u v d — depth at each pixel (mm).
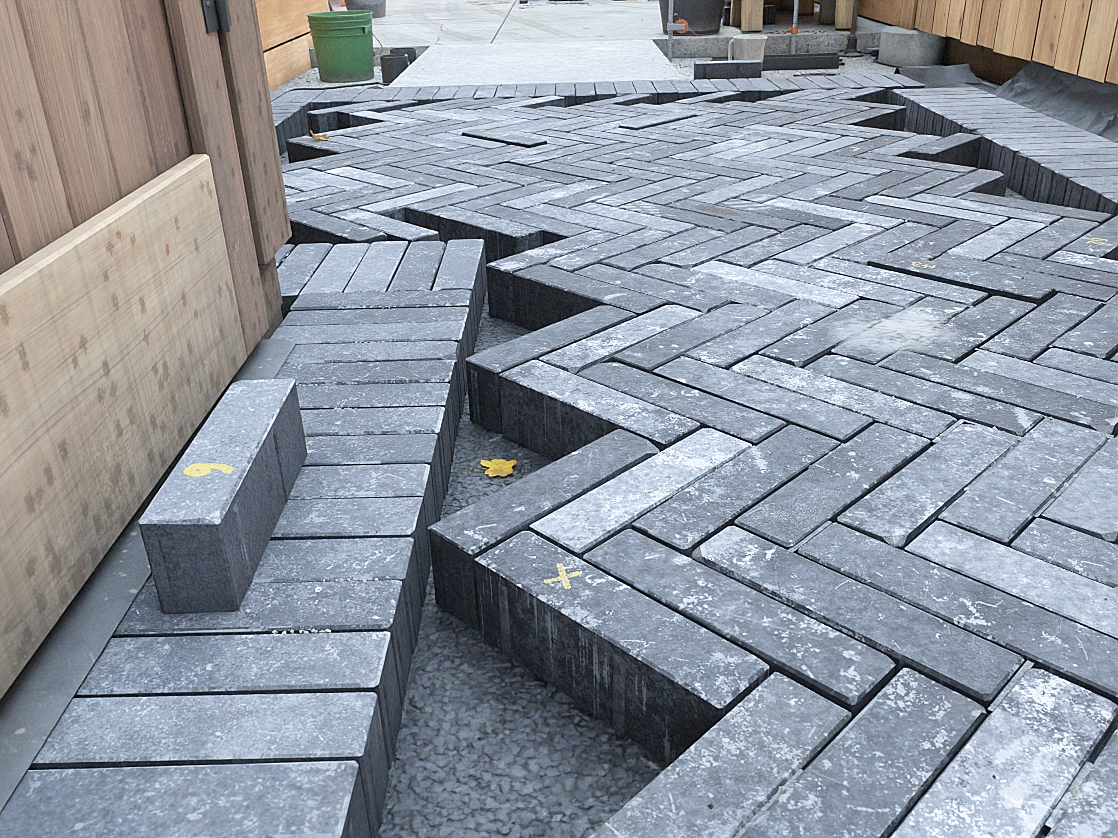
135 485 791
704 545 771
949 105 2513
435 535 800
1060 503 813
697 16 4145
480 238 1617
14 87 665
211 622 700
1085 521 789
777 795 553
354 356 1132
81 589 726
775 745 584
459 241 1535
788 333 1163
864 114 2431
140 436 802
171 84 932
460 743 697
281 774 572
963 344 1118
